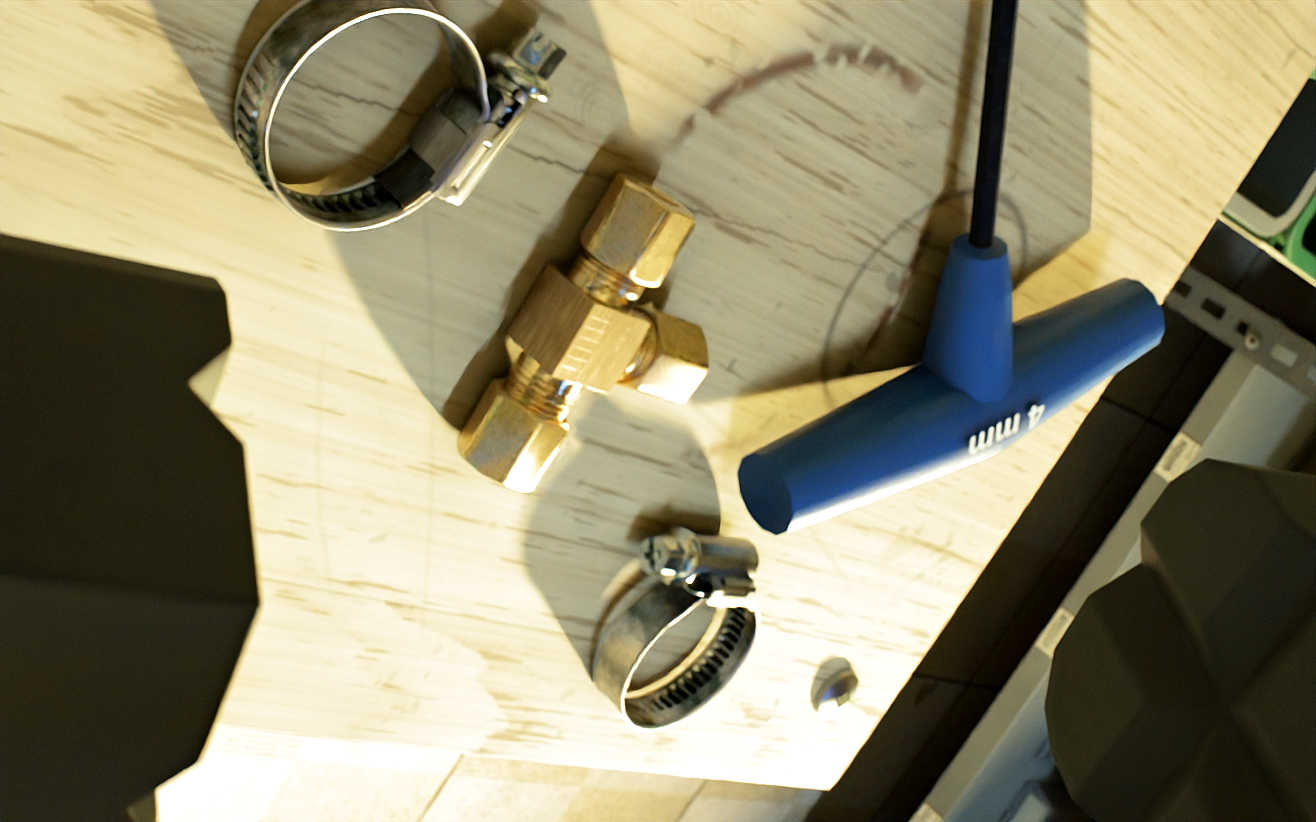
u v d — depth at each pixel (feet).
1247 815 0.253
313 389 0.917
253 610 0.169
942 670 5.937
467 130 0.852
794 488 1.097
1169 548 0.274
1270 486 0.260
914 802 6.280
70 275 0.195
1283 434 5.593
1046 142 1.187
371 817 4.552
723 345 1.090
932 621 1.394
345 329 0.911
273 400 0.905
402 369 0.946
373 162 0.872
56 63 0.750
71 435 0.176
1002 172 1.174
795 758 1.371
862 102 1.060
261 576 0.956
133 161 0.794
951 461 1.160
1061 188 1.222
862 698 1.387
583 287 0.954
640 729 1.171
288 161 0.843
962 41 1.088
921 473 1.149
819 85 1.032
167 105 0.791
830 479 1.107
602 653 1.149
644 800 5.253
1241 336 5.305
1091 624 0.286
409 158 0.869
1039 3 1.115
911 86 1.080
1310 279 4.493
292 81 0.823
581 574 1.113
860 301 1.149
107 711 0.172
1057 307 1.238
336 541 0.976
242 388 0.889
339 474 0.955
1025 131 1.168
